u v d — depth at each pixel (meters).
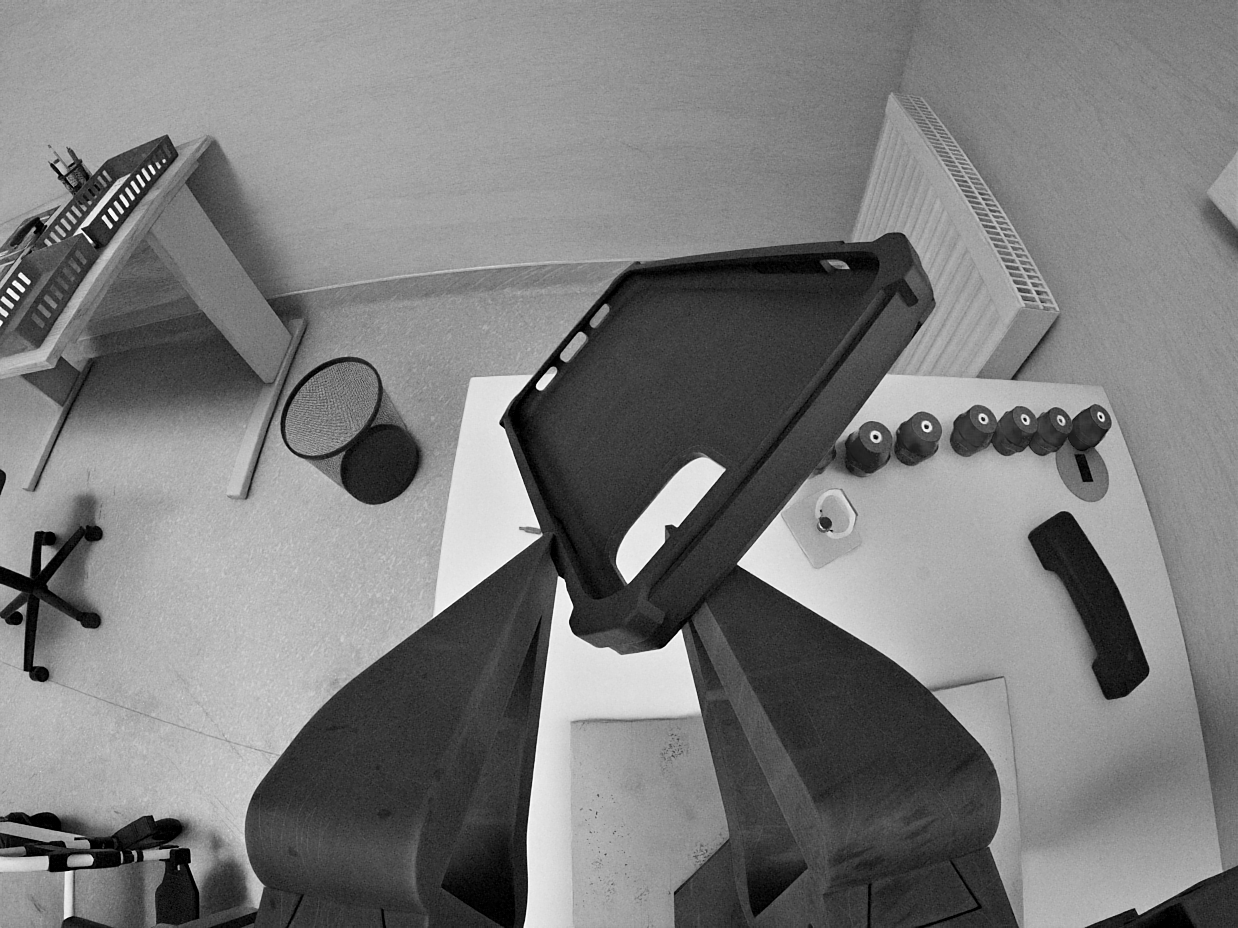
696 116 1.081
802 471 0.079
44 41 0.652
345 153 1.117
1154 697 0.342
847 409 0.079
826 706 0.055
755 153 1.161
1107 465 0.455
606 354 0.198
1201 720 0.332
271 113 0.977
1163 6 0.301
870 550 0.435
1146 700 0.342
